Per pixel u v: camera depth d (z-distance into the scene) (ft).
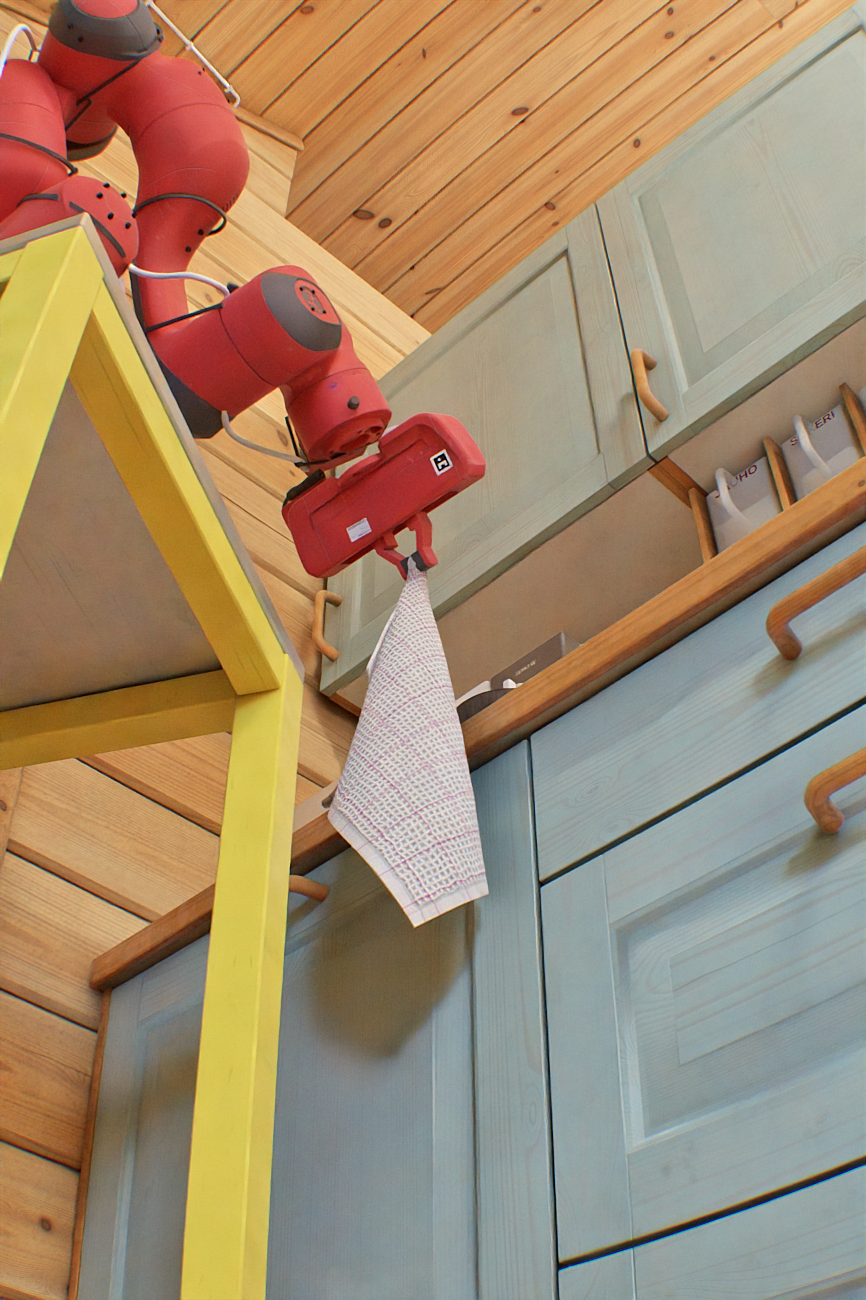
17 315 2.138
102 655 3.147
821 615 2.995
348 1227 3.116
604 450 5.585
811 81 5.827
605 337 6.034
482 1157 2.919
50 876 4.750
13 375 1.997
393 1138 3.172
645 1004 2.840
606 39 9.423
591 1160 2.687
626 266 6.218
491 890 3.379
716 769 3.009
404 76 9.292
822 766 2.778
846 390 5.027
